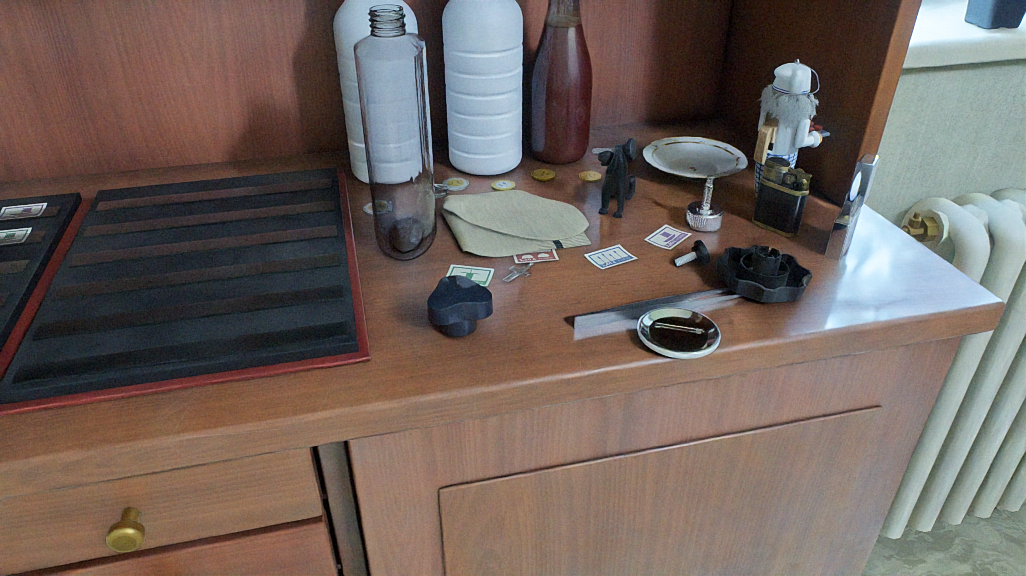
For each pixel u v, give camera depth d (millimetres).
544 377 484
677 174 703
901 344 550
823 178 704
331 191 686
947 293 565
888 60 606
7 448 430
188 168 762
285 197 676
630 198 699
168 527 493
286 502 507
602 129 852
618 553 626
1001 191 1012
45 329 506
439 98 795
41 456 425
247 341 494
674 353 492
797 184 623
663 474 583
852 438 617
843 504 669
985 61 947
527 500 560
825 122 690
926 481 1218
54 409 458
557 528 588
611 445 555
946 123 1029
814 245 627
